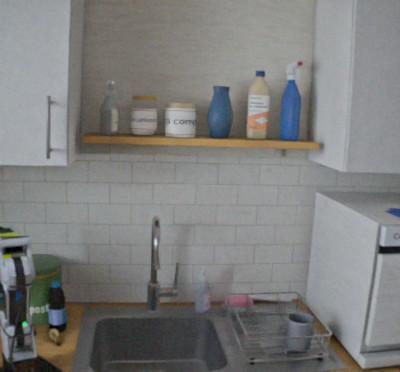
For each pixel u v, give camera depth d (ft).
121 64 5.196
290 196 5.698
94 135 4.873
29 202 5.299
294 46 5.412
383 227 3.986
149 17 5.142
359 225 4.425
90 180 5.349
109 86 4.924
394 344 4.338
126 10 5.095
